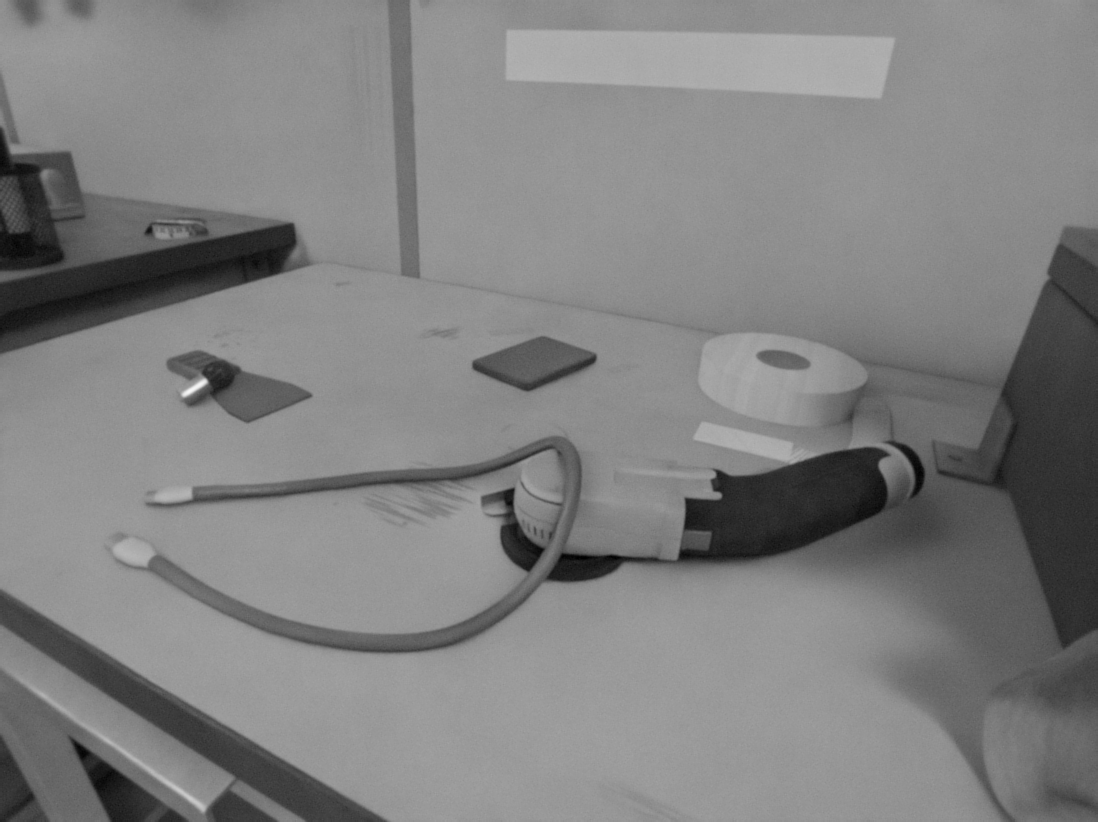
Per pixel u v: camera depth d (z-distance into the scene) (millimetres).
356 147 816
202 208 984
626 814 223
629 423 496
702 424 497
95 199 1027
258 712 253
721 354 558
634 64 156
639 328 702
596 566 332
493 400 521
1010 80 512
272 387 514
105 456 418
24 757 601
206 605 303
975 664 291
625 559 349
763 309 675
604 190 699
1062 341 370
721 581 336
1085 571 277
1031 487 363
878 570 350
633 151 668
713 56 148
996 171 541
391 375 557
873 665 289
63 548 334
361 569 332
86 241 756
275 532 356
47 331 675
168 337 617
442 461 433
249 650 280
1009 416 422
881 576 345
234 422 468
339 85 790
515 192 745
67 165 937
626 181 684
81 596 304
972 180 551
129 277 707
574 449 338
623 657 288
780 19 565
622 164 679
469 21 688
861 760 245
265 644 284
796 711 265
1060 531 312
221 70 861
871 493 351
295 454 432
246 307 709
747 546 323
